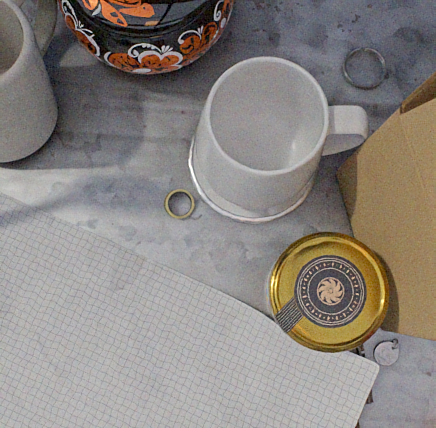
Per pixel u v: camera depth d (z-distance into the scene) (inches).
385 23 16.38
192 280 14.93
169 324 14.73
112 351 14.54
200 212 15.28
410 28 16.38
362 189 13.50
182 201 15.32
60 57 15.92
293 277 12.03
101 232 15.11
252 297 14.93
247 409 14.41
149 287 14.88
